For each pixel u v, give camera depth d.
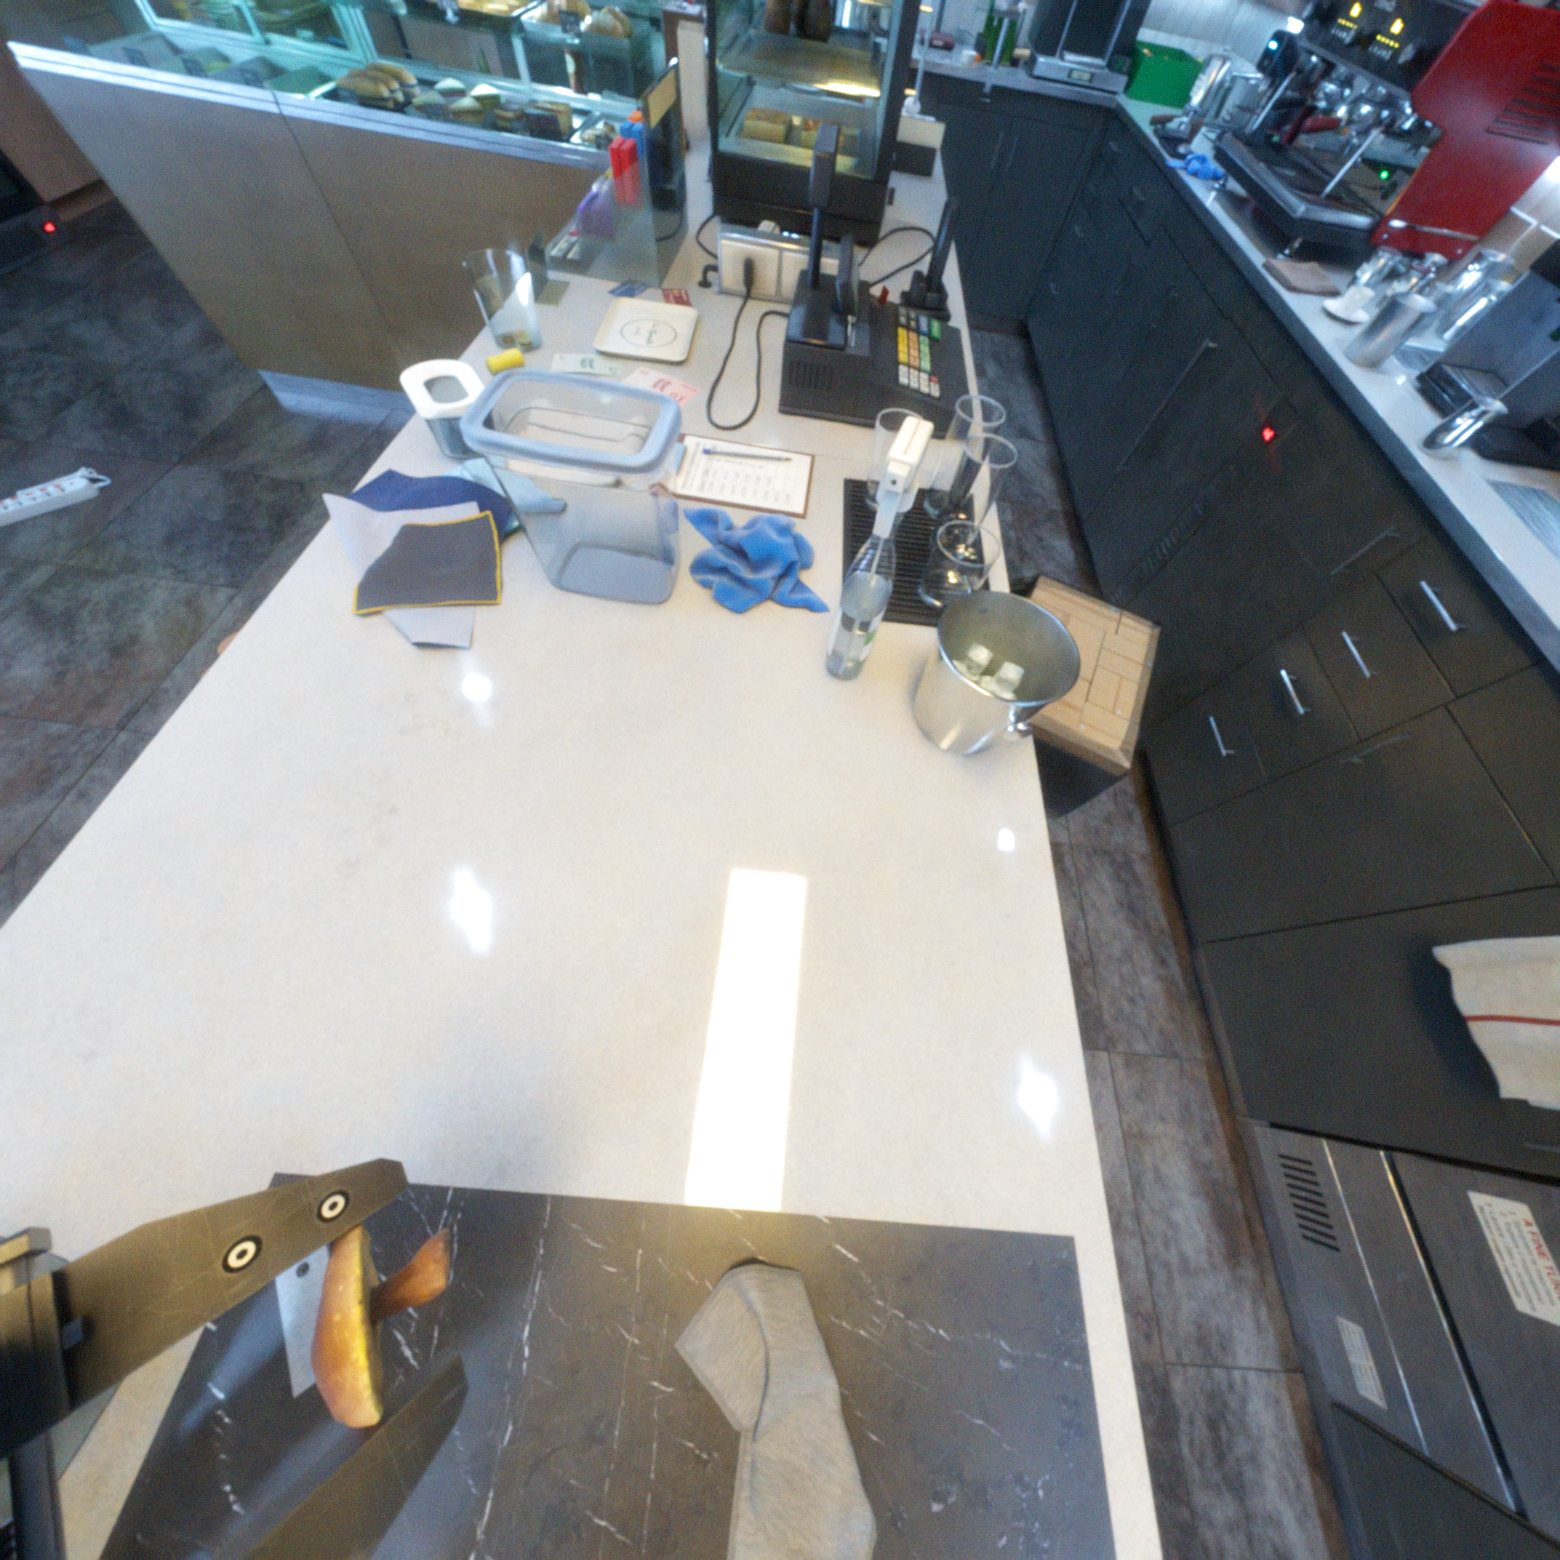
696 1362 0.346
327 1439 0.316
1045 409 2.971
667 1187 0.389
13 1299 0.128
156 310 2.519
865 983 0.472
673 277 1.098
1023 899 0.526
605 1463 0.323
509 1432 0.324
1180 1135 1.311
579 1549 0.306
